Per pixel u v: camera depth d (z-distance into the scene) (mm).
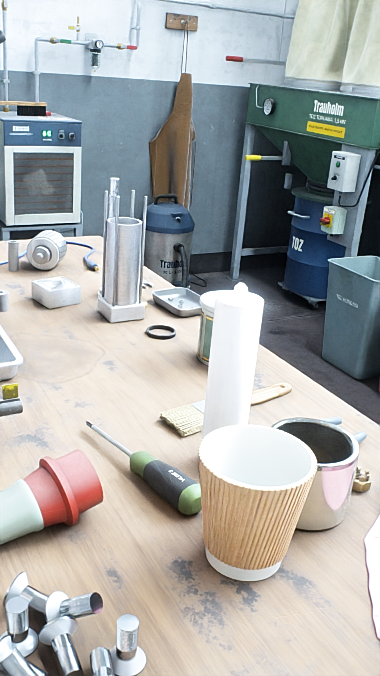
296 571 595
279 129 3681
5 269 1337
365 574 598
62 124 3121
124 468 724
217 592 563
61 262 1412
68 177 3243
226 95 3989
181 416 818
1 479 686
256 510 533
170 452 761
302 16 3645
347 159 3129
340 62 3581
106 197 1079
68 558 587
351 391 2935
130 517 647
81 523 632
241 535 549
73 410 832
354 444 658
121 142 3779
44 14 3315
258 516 535
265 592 568
